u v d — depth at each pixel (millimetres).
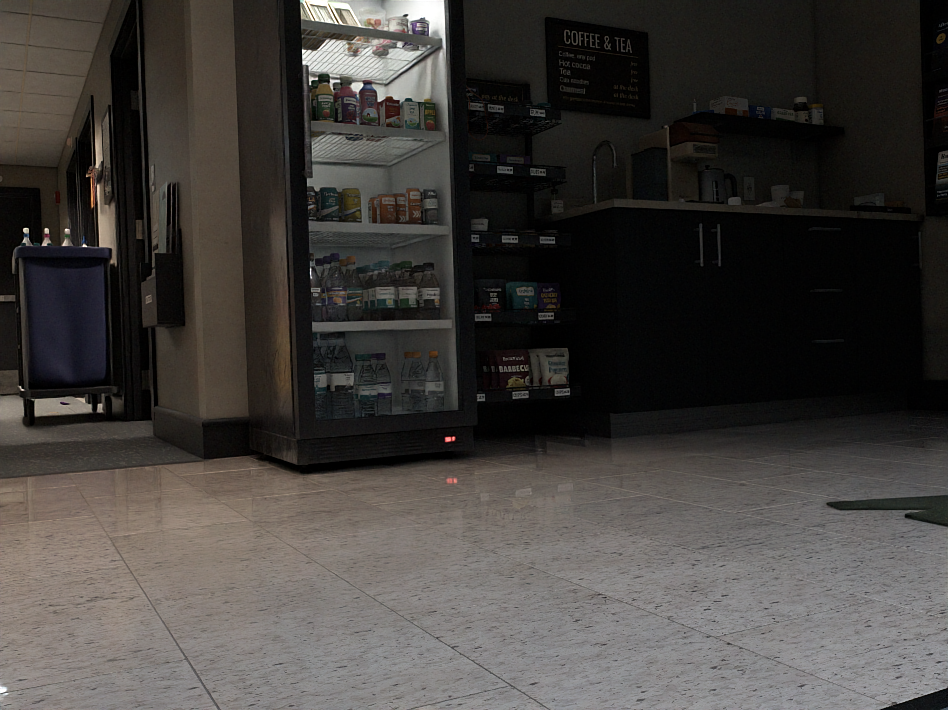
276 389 3028
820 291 3950
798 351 3945
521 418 3975
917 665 1066
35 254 5206
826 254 4027
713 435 3568
